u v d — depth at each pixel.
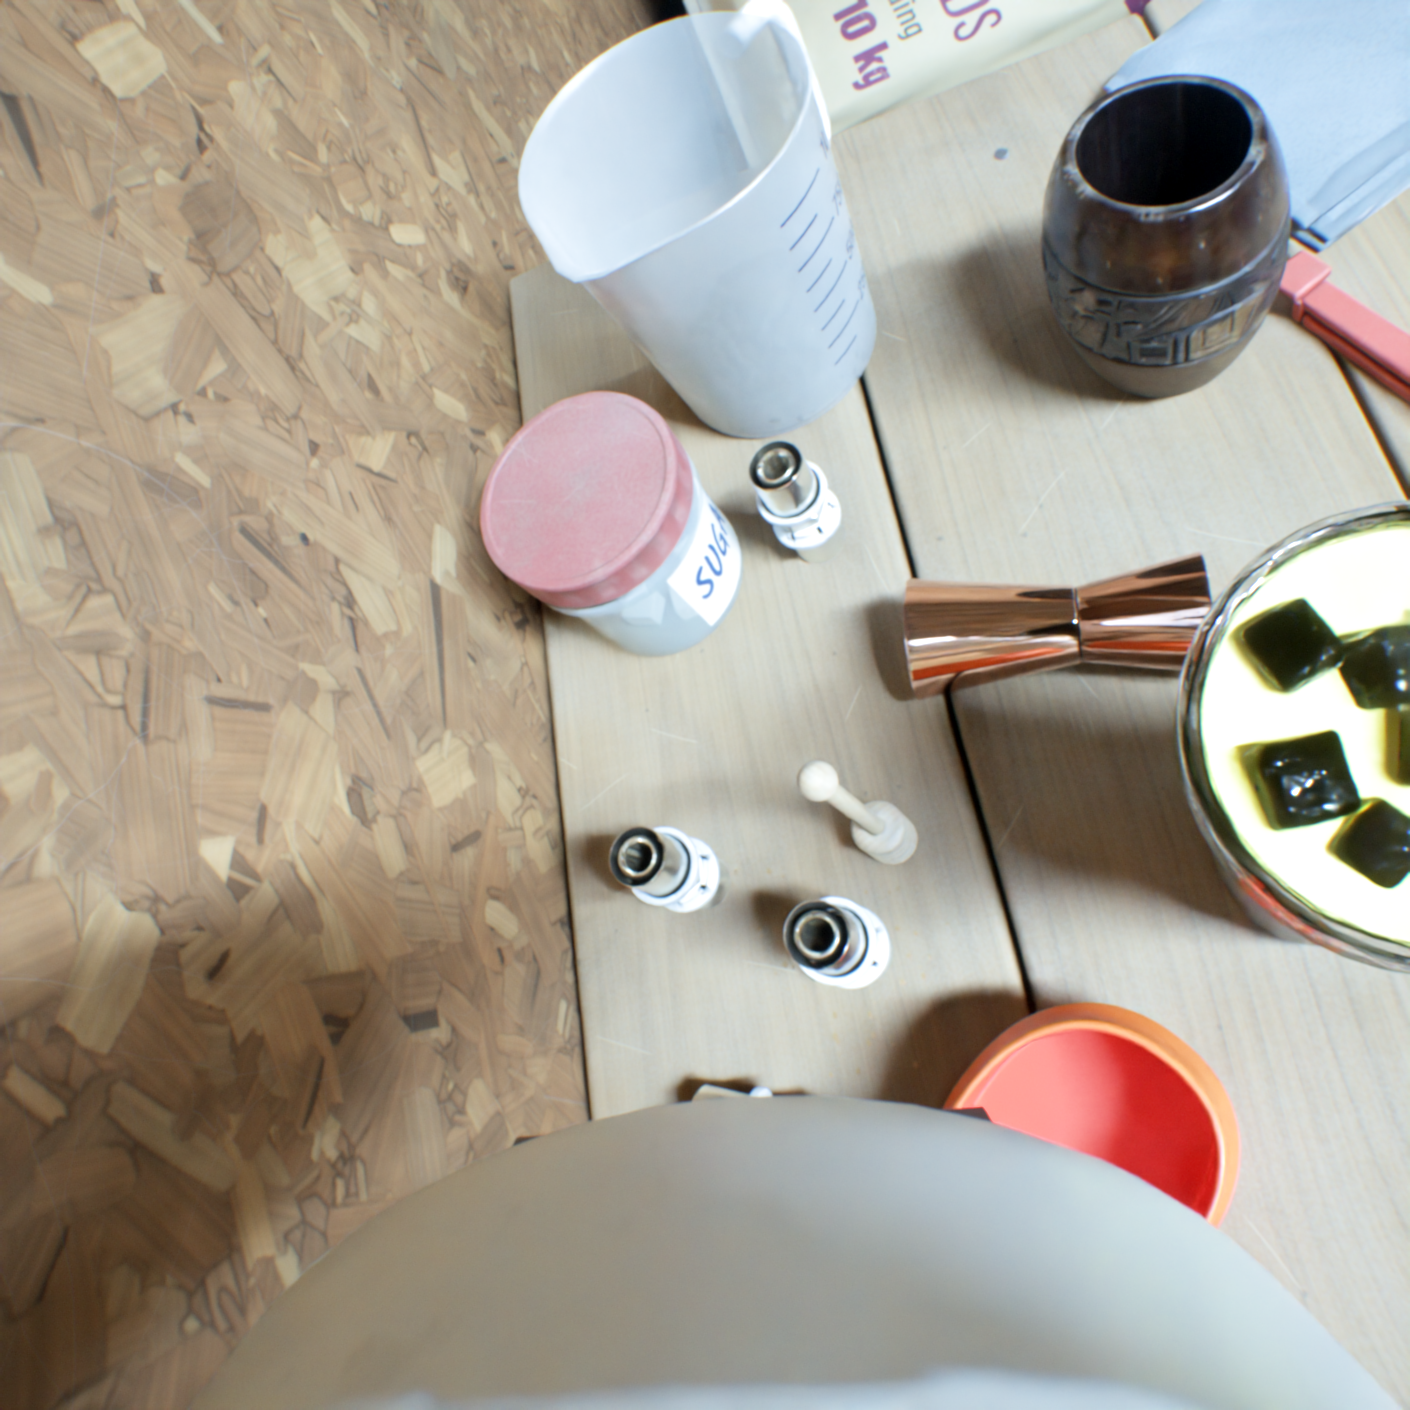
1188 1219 0.056
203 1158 0.238
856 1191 0.050
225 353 0.334
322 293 0.402
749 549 0.457
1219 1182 0.260
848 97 1.086
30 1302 0.191
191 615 0.288
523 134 0.706
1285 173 0.313
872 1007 0.372
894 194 0.489
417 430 0.443
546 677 0.492
